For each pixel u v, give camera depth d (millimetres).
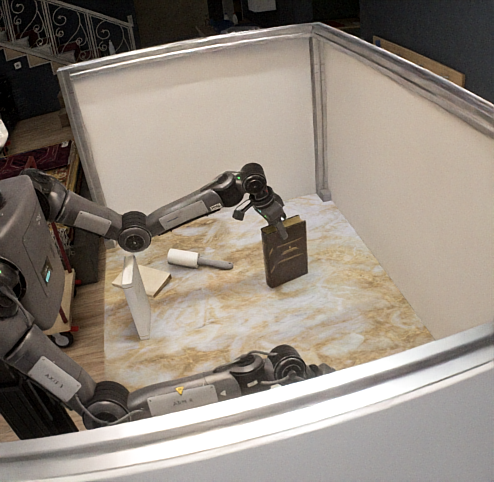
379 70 1129
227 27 4567
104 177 1676
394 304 1358
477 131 861
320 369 926
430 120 1026
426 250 1185
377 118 1298
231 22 4642
